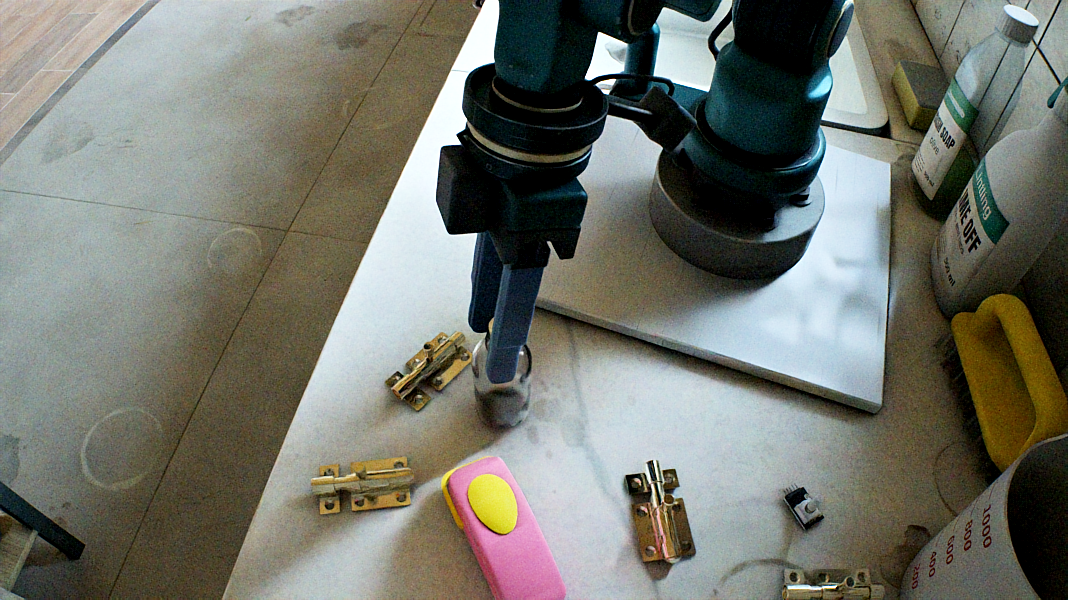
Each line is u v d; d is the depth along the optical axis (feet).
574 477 1.540
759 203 1.747
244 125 6.949
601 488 1.524
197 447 4.693
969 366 1.584
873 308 1.779
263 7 8.548
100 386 4.982
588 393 1.675
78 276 5.676
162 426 4.787
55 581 4.020
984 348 1.610
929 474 1.525
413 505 1.496
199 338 5.278
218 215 6.125
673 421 1.627
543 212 1.061
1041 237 1.483
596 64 3.956
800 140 1.589
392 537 1.450
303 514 1.476
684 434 1.606
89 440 4.691
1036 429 1.356
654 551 1.426
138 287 5.598
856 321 1.752
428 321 1.805
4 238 5.984
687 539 1.439
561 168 1.052
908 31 2.832
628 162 2.125
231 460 4.640
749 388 1.682
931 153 1.990
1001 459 1.422
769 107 1.525
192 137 6.848
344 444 1.585
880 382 1.634
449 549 1.435
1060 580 1.187
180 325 5.354
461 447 1.585
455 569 1.409
